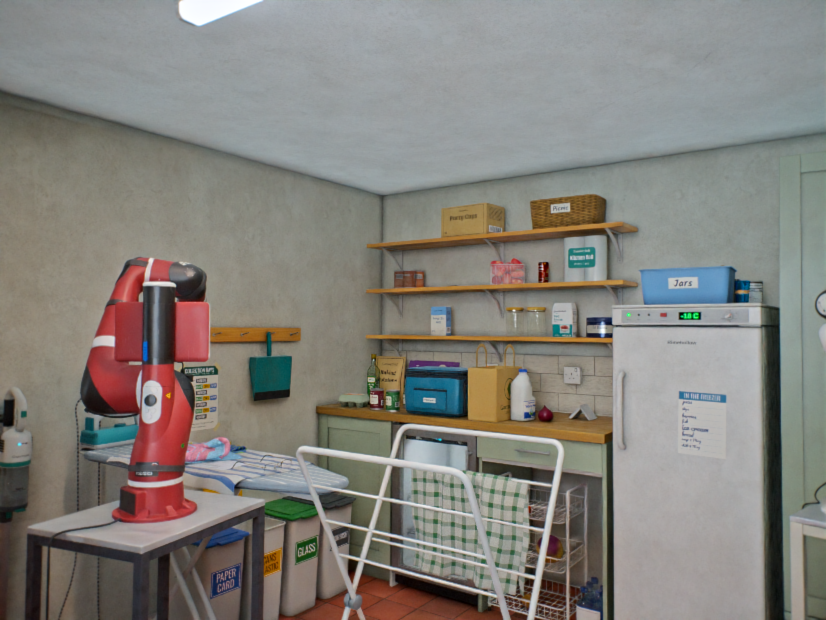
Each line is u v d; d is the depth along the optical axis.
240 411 3.312
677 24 1.863
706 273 2.646
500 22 1.853
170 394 1.760
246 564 2.907
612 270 3.402
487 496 1.907
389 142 3.046
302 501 3.363
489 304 3.807
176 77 2.276
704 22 1.852
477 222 3.607
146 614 1.503
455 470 1.460
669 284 2.719
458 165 3.466
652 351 2.662
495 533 1.889
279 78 2.276
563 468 2.938
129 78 2.290
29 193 2.510
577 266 3.305
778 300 2.970
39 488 2.528
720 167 3.122
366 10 1.788
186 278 2.057
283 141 3.041
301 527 3.126
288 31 1.917
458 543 1.974
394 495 3.448
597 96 2.435
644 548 2.662
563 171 3.569
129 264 2.033
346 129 2.851
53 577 2.568
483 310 3.829
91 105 2.572
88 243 2.691
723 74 2.225
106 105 2.570
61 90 2.413
